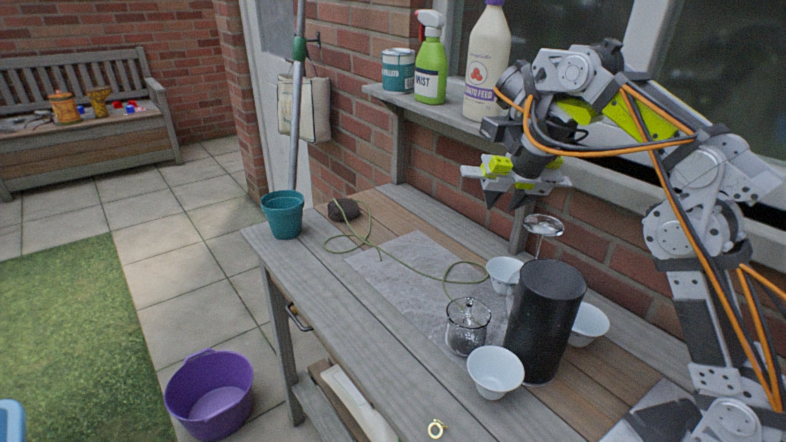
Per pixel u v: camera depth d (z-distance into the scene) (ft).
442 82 3.200
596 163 2.825
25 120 10.130
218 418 4.618
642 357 2.533
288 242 3.531
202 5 11.726
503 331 2.693
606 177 2.655
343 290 3.017
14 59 9.796
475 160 3.690
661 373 2.443
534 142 1.595
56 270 7.596
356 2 4.375
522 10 6.013
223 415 4.635
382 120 4.655
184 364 5.128
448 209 4.062
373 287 3.050
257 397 5.421
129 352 6.018
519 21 6.073
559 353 2.231
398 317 2.791
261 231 3.672
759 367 1.672
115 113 10.718
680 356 2.545
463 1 3.850
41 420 5.102
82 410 5.225
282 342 4.321
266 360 5.932
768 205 2.340
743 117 5.976
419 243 3.543
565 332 2.136
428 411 2.201
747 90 5.849
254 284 7.347
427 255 3.396
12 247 8.184
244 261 7.915
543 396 2.290
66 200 9.839
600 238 2.943
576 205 3.016
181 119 12.666
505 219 3.618
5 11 9.493
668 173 2.703
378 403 2.242
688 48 6.247
